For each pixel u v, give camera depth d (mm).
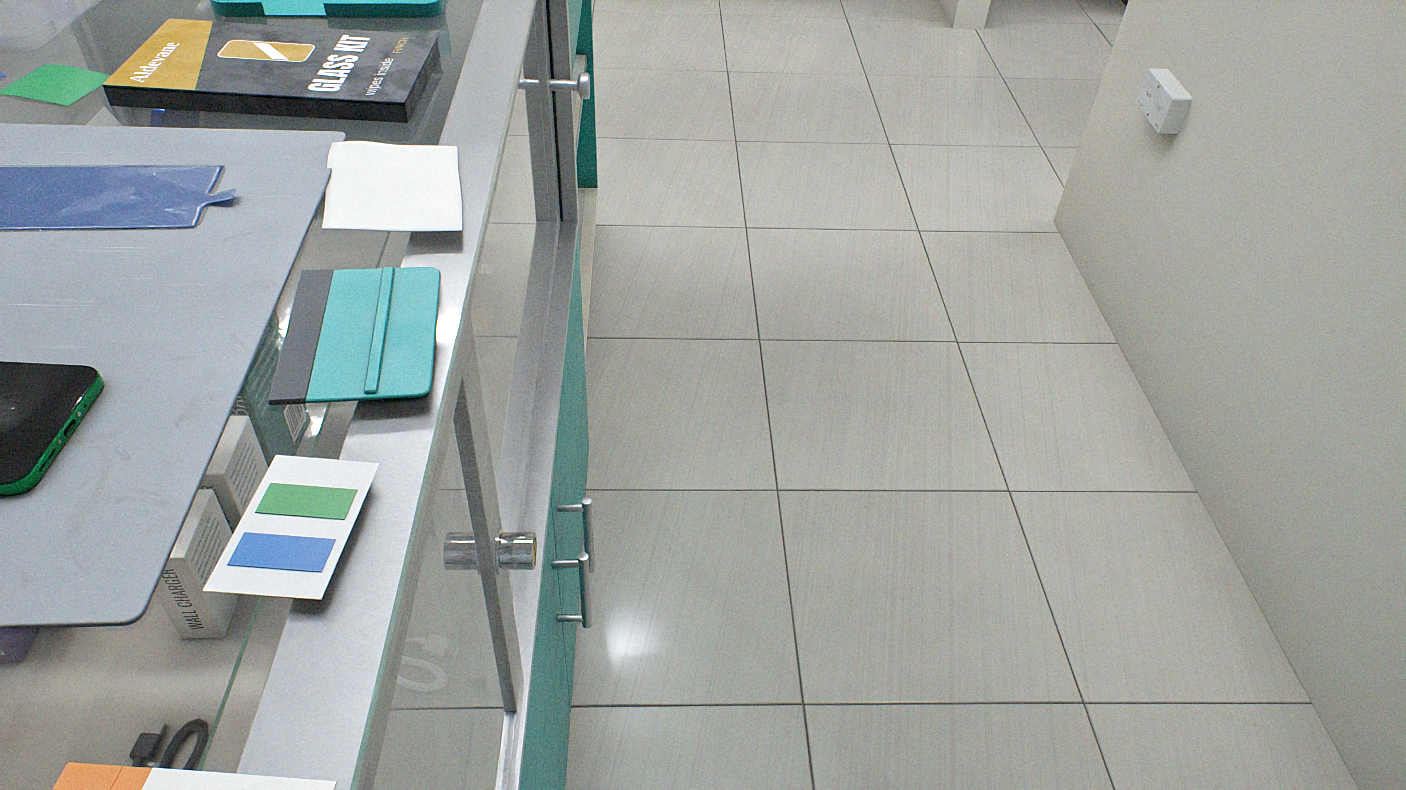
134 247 522
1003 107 2778
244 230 538
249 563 382
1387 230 1306
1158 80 1816
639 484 1694
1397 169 1291
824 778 1327
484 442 605
